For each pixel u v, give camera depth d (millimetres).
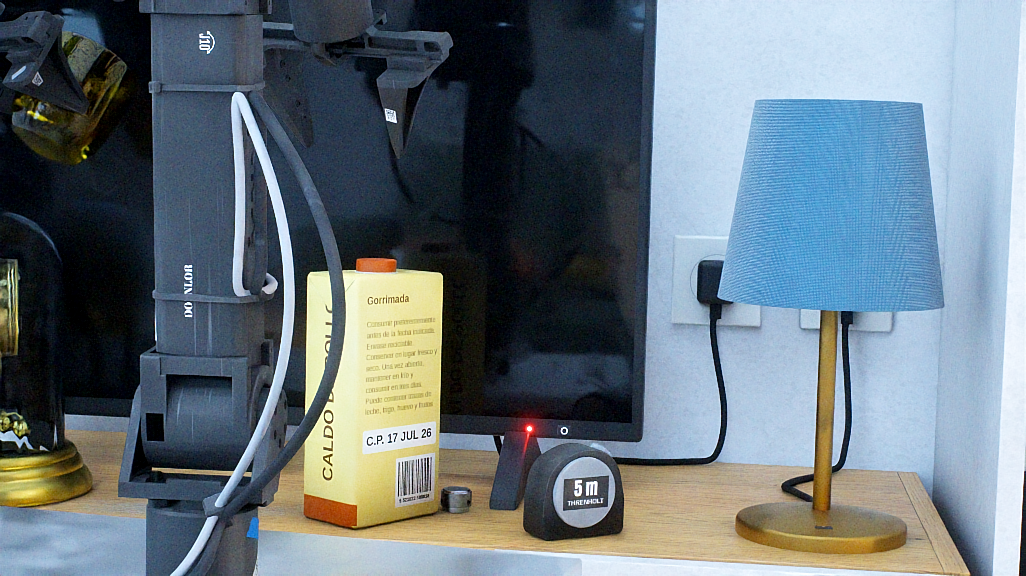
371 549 1103
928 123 1584
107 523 1157
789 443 1623
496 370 1456
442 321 1459
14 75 1261
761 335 1619
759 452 1628
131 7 1475
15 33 1252
